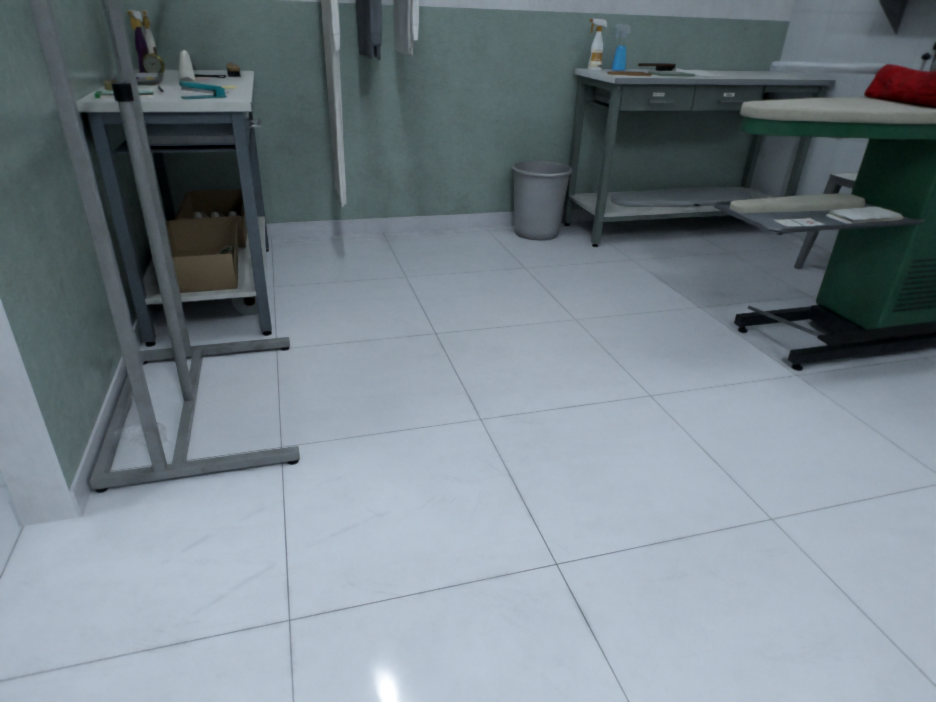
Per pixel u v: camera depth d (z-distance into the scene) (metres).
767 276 3.214
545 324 2.629
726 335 2.600
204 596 1.376
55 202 1.650
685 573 1.482
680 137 3.859
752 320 2.603
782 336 2.610
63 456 1.517
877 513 1.687
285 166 3.296
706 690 1.226
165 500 1.633
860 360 2.449
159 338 2.401
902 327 2.309
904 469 1.858
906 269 2.289
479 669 1.248
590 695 1.209
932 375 2.365
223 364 2.249
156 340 2.387
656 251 3.492
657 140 3.826
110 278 1.402
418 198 3.579
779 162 3.890
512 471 1.786
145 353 2.214
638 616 1.371
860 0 3.250
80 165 1.282
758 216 2.178
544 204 3.465
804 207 2.249
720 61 3.698
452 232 3.656
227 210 3.111
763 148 4.006
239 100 2.047
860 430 2.028
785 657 1.296
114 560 1.454
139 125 1.875
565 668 1.256
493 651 1.284
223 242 2.718
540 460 1.834
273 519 1.587
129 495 1.645
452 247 3.429
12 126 1.431
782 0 3.628
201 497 1.648
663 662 1.276
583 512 1.650
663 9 3.461
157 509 1.604
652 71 3.302
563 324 2.636
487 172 3.620
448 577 1.446
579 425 1.996
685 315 2.759
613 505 1.677
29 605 1.340
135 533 1.530
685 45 3.592
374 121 3.314
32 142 1.539
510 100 3.462
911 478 1.822
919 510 1.703
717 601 1.414
